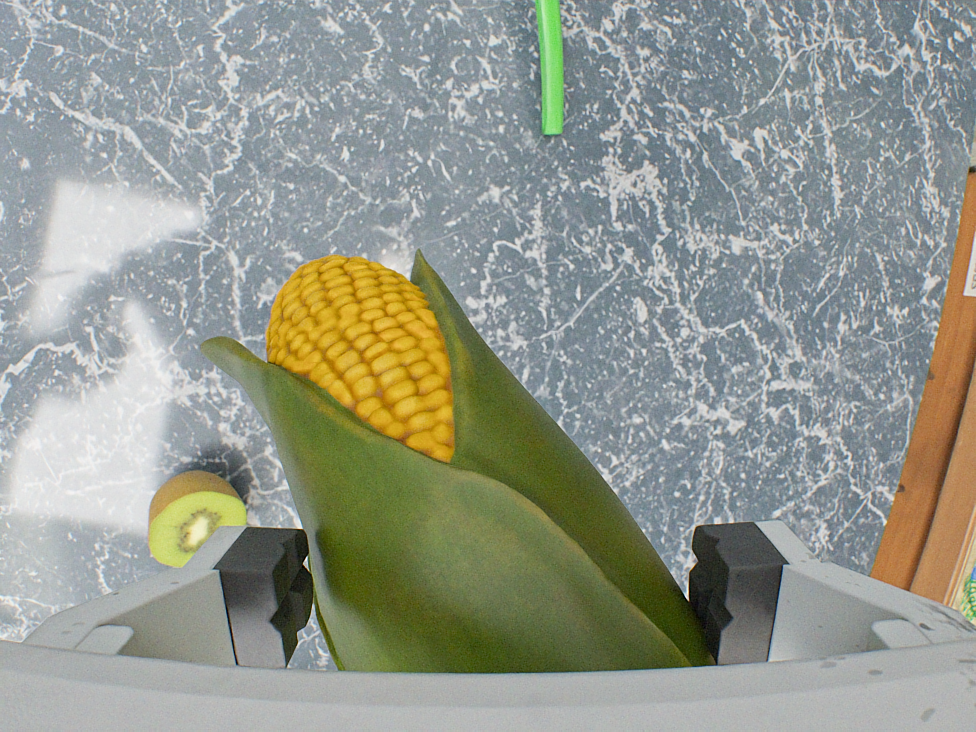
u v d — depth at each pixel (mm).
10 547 319
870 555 532
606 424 424
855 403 496
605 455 427
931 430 605
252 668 55
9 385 309
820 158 450
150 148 315
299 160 341
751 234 439
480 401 106
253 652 91
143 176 317
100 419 327
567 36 377
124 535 338
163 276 327
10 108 289
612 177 400
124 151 311
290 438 110
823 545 509
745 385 456
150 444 337
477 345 120
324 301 125
